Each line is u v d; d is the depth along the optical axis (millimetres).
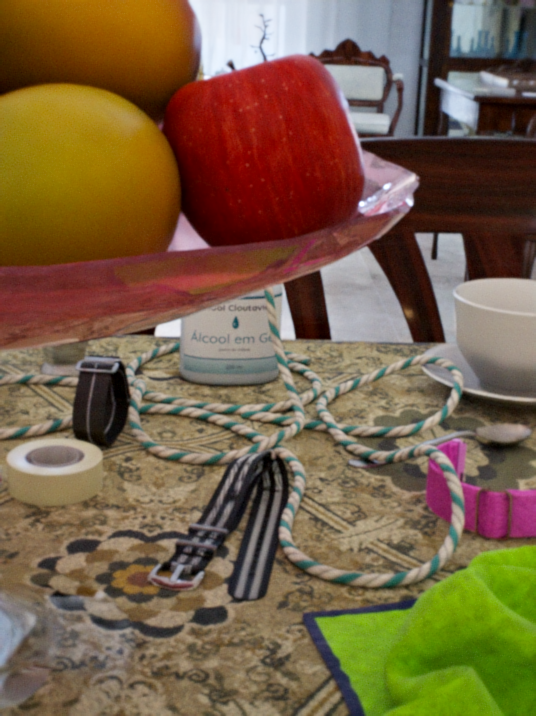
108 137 371
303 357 908
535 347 799
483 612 448
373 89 6740
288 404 809
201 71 5754
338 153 422
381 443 759
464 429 789
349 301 4115
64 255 366
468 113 4083
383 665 503
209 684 487
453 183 1179
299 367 888
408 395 852
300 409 777
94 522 631
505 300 888
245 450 716
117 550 600
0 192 351
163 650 511
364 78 6737
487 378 834
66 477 646
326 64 6768
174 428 772
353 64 6751
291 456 715
